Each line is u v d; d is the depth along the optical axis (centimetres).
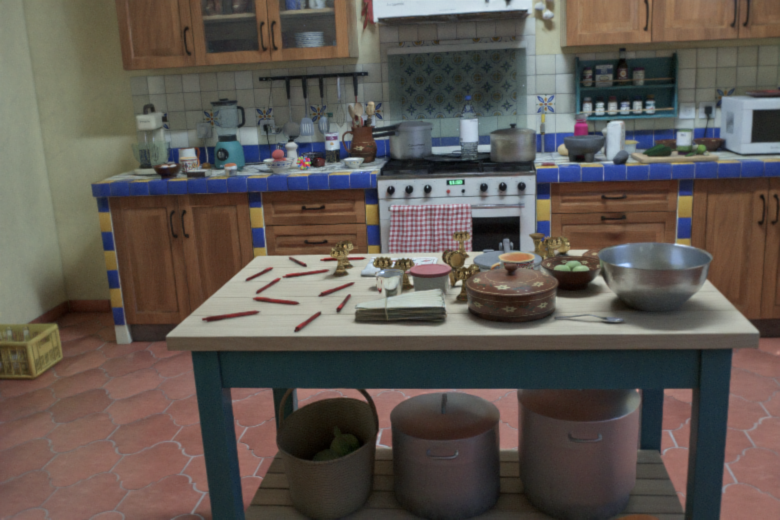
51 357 394.0
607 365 170.5
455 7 368.4
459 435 200.2
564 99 417.3
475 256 233.6
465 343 168.1
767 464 266.8
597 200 372.4
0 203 419.7
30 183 448.2
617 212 372.8
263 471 281.5
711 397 168.3
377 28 420.9
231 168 394.3
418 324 175.8
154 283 411.9
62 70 448.8
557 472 198.1
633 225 373.3
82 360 402.0
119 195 397.9
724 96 406.5
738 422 298.2
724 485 255.8
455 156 395.2
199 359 181.4
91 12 438.0
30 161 448.5
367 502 216.5
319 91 432.6
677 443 285.3
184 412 334.0
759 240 367.0
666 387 170.1
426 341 169.1
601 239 376.5
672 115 404.4
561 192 373.8
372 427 227.0
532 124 422.7
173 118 446.9
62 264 480.3
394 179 376.4
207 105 442.5
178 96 443.2
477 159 383.0
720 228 368.0
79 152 460.2
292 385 181.2
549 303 175.0
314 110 435.6
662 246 189.1
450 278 205.7
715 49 401.2
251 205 393.6
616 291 176.4
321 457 224.7
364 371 178.1
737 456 273.9
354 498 209.9
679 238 371.2
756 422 297.4
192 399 347.0
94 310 484.3
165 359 397.6
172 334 177.6
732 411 307.6
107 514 258.0
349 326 176.9
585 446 193.8
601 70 406.1
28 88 447.2
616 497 199.4
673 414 308.2
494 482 209.6
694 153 375.4
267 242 398.0
